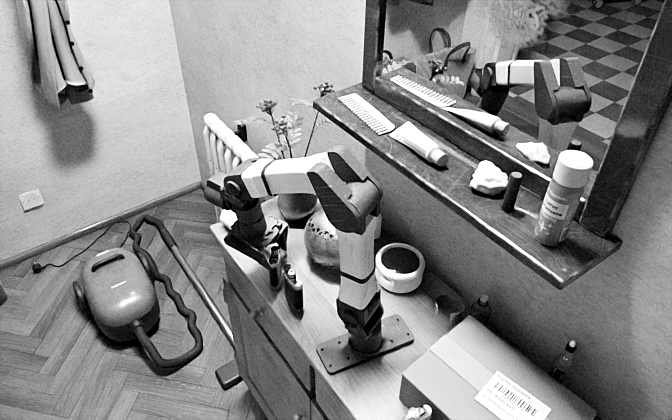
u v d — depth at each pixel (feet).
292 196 4.461
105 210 8.557
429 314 3.876
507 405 3.010
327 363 3.558
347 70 4.321
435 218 4.032
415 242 4.375
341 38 4.232
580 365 3.315
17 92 6.912
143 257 7.427
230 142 6.211
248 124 6.543
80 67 6.508
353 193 2.917
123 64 7.504
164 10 7.438
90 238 8.462
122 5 7.089
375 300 3.465
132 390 6.392
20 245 8.039
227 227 4.672
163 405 6.229
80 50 6.522
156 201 8.975
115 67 7.462
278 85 5.470
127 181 8.510
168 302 7.406
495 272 3.676
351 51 4.181
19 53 6.691
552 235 2.673
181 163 8.915
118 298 6.568
